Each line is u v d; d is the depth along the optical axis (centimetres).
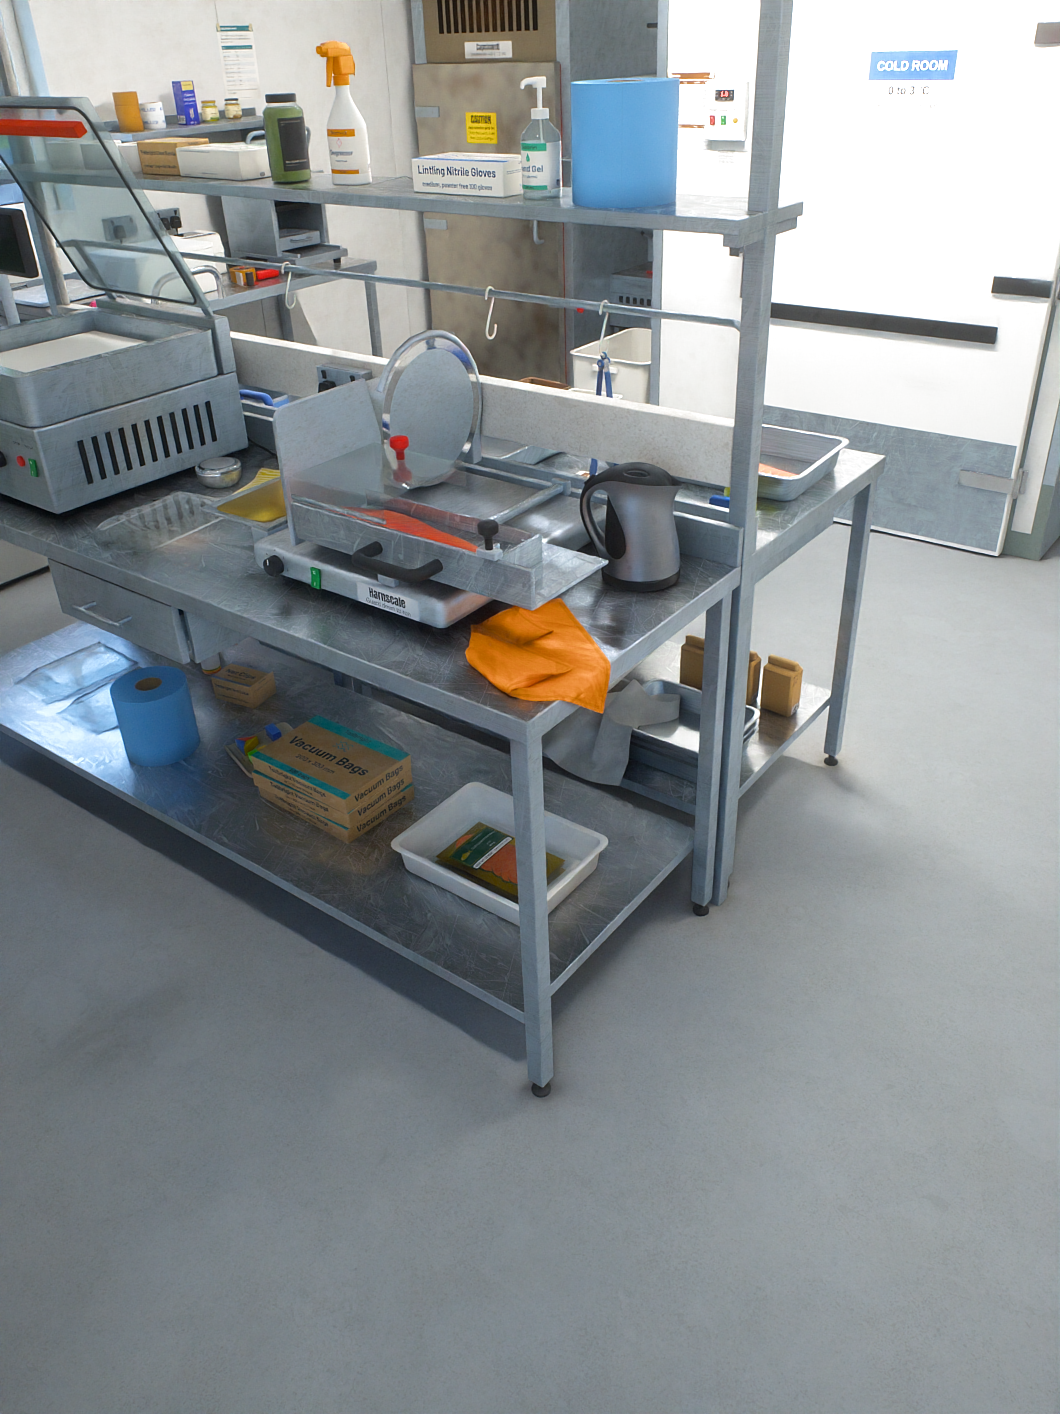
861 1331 179.6
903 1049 228.1
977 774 308.9
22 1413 173.2
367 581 200.1
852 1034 231.8
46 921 270.1
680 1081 223.1
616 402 223.4
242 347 282.5
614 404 222.3
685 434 214.6
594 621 200.6
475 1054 230.7
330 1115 218.9
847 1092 219.4
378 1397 173.5
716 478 214.6
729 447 210.0
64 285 322.0
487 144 572.6
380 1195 203.5
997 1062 224.4
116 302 286.4
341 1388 174.8
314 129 558.0
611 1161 208.0
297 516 205.0
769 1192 201.4
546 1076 218.2
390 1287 188.6
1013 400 399.1
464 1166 208.1
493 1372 176.1
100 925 268.2
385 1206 201.6
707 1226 196.1
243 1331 183.0
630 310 221.4
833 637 379.3
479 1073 226.5
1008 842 283.3
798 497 248.7
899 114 380.8
